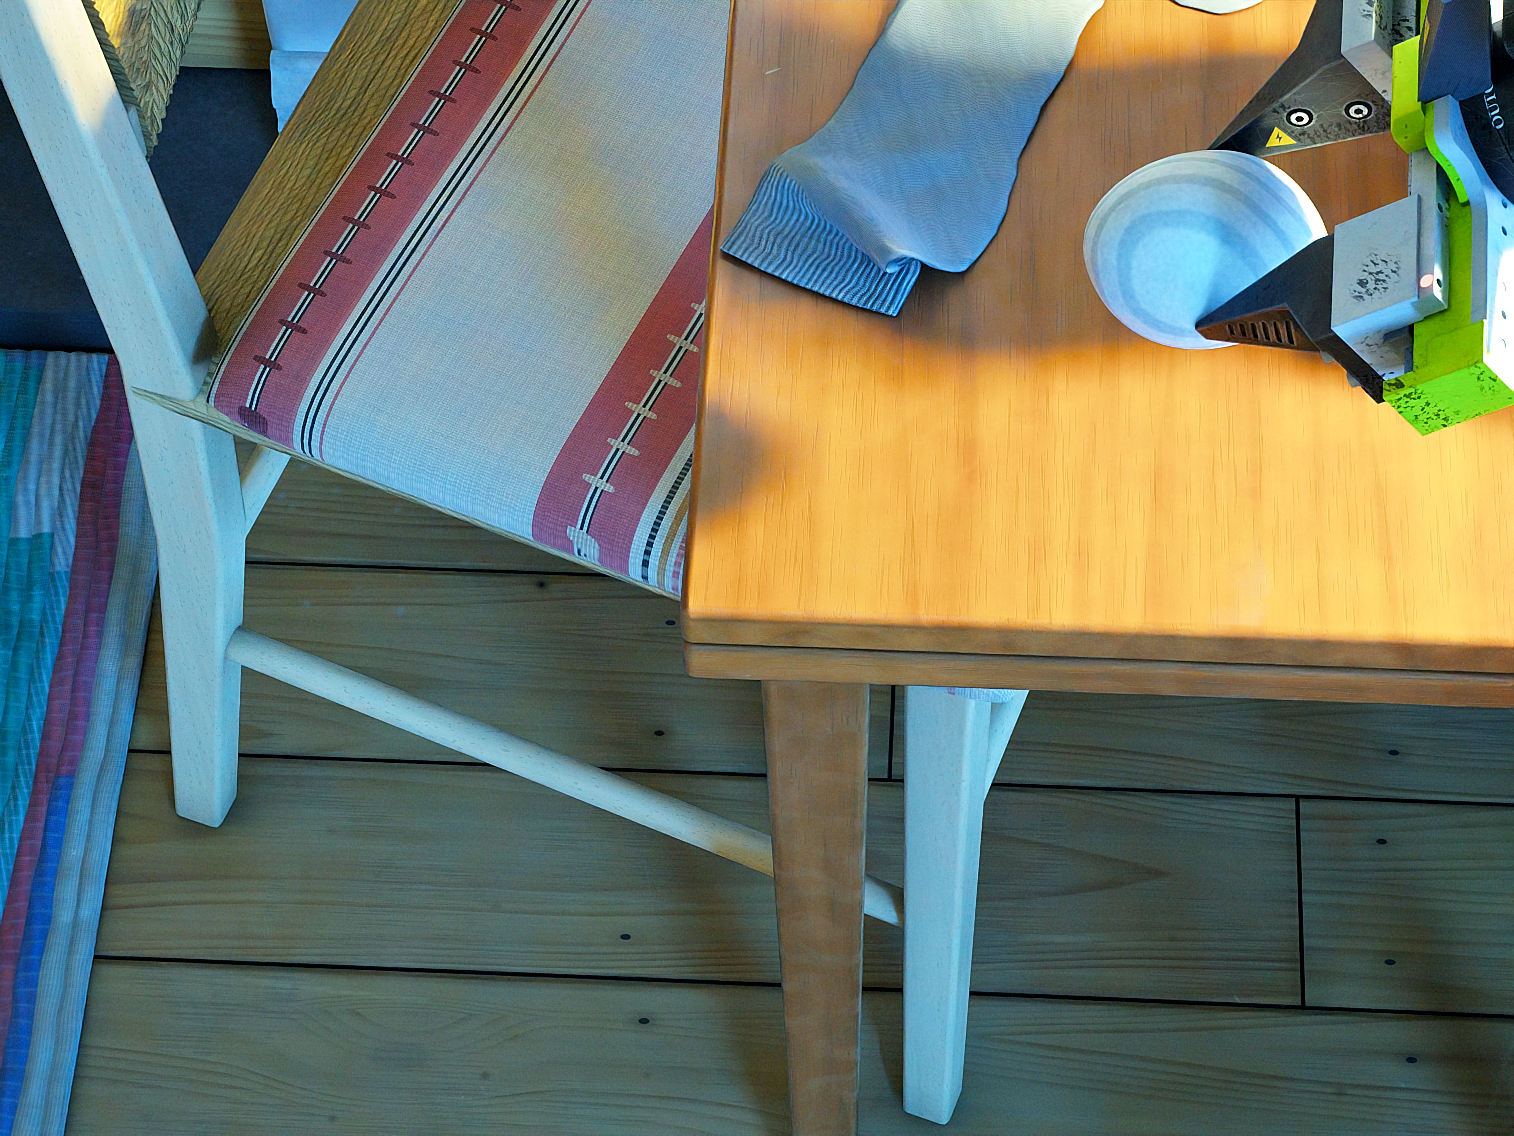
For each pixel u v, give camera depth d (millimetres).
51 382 2110
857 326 1205
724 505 1166
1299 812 1941
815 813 1448
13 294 2105
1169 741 1967
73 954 1903
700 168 1569
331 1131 1851
